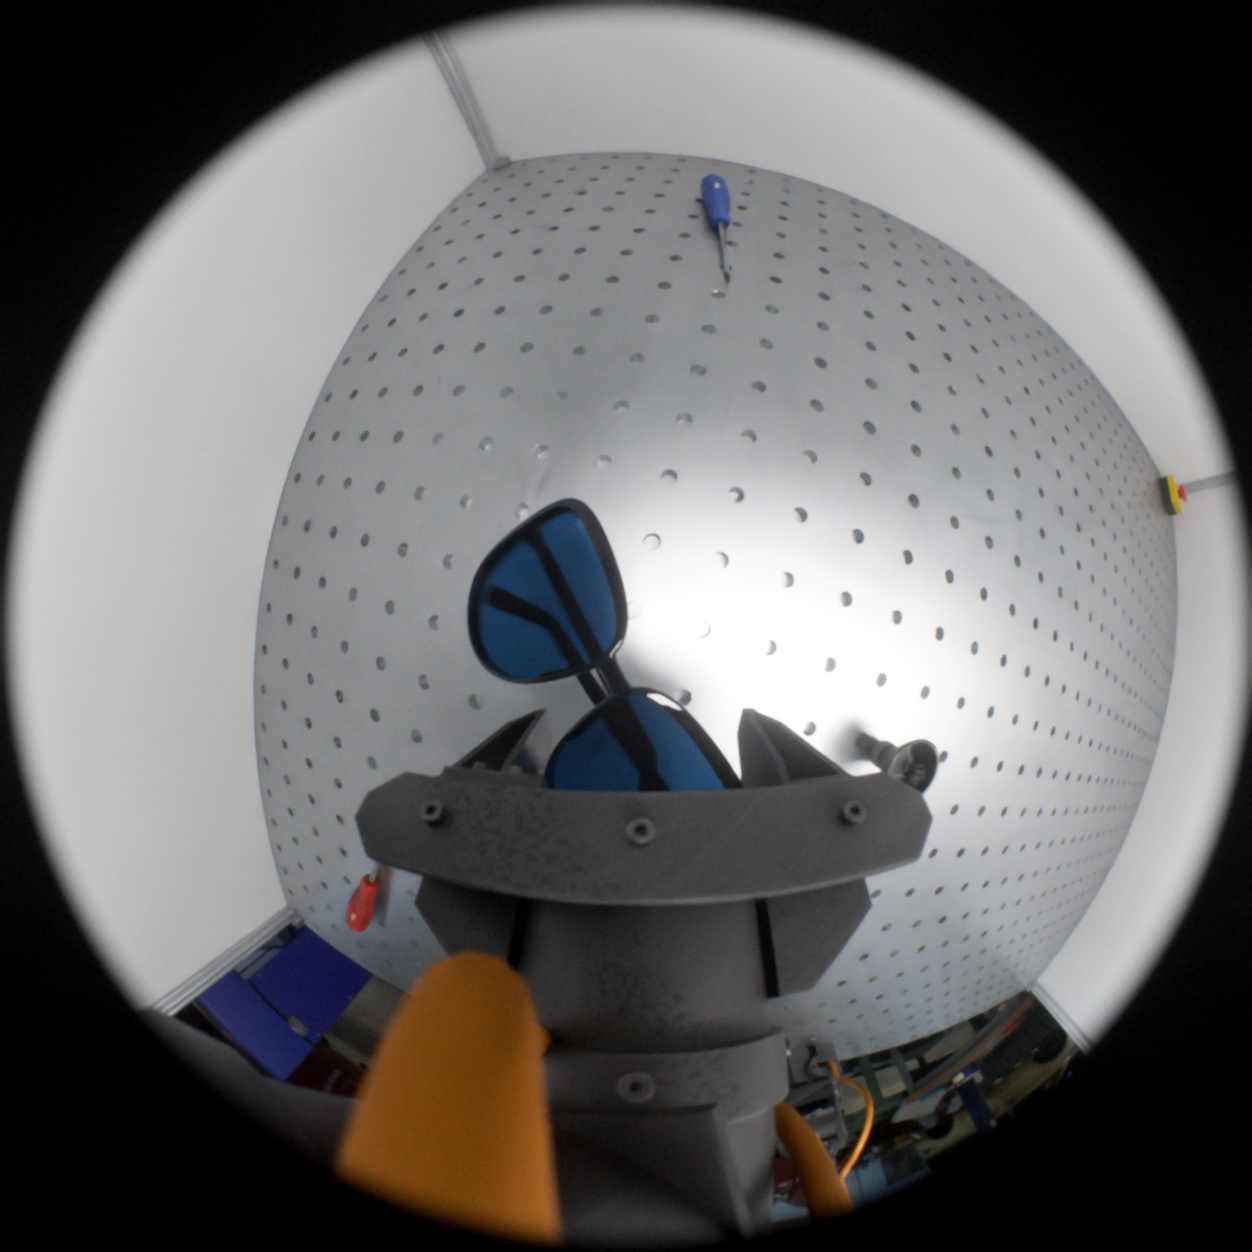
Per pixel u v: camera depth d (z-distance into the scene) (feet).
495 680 0.872
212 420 0.521
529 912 0.218
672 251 0.800
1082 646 0.703
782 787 0.199
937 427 0.754
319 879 0.976
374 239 0.687
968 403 0.735
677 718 0.359
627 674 0.845
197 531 0.607
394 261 0.856
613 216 0.808
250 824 0.899
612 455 0.835
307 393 0.858
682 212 0.788
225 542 0.737
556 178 0.817
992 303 0.672
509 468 0.856
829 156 0.519
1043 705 0.734
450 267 0.861
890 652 0.792
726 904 0.194
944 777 0.780
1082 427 0.647
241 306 0.394
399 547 0.891
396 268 0.883
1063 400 0.657
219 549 0.717
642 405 0.826
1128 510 0.614
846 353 0.772
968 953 0.755
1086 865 0.660
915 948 0.785
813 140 0.460
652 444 0.827
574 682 0.856
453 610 0.877
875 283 0.742
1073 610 0.708
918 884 0.788
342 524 0.905
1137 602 0.627
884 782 0.189
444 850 0.166
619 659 0.846
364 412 0.894
